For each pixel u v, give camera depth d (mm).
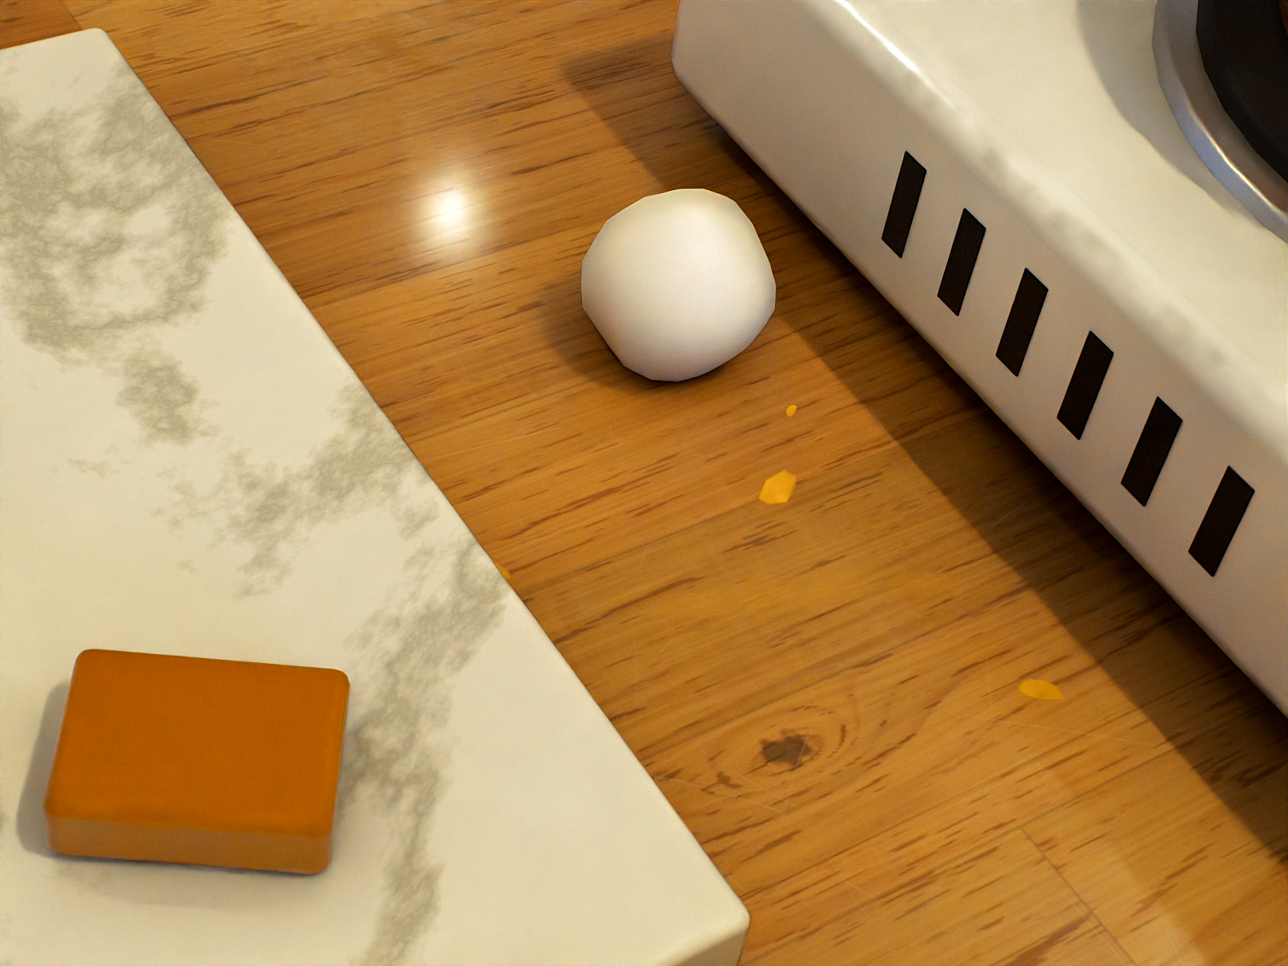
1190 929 403
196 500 416
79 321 445
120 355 440
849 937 392
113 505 413
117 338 443
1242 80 451
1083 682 440
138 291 453
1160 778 426
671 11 579
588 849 374
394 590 407
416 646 399
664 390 481
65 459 419
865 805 412
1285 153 437
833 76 479
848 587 449
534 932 362
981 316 461
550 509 453
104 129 486
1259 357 409
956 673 437
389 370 475
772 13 491
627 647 431
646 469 464
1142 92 462
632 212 470
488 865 369
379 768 380
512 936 361
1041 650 444
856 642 439
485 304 493
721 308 463
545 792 381
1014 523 467
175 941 352
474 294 495
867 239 487
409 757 382
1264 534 409
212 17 552
